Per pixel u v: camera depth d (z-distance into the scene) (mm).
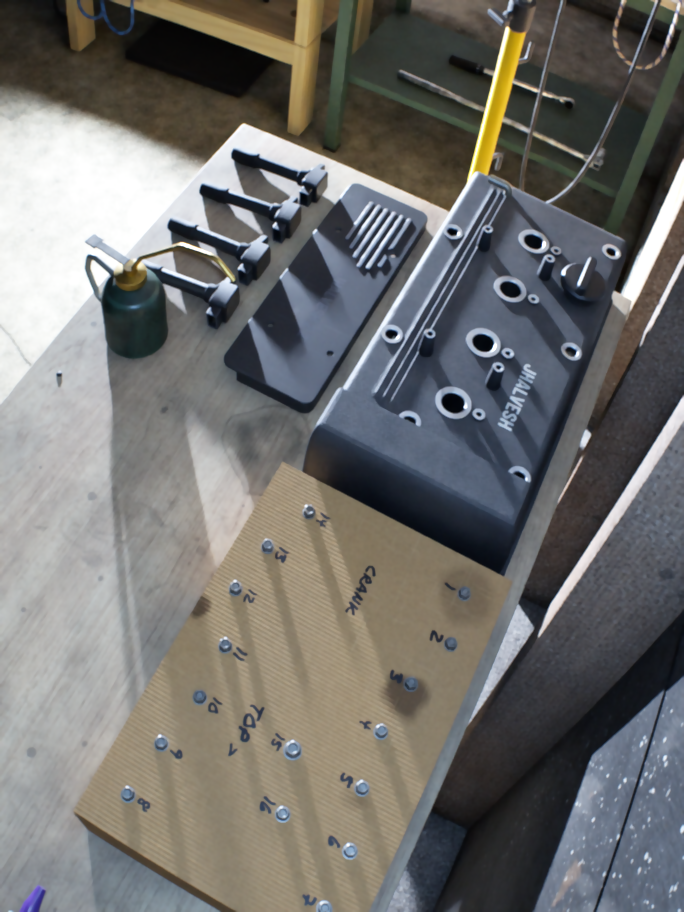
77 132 2496
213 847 754
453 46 2518
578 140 2355
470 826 1360
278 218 1217
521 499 922
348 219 1247
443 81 2415
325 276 1186
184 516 1005
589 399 1160
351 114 2665
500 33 2681
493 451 972
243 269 1165
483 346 1073
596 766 762
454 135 2671
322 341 1129
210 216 1248
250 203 1241
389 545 929
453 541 958
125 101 2590
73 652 908
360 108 2686
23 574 944
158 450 1045
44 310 2146
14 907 769
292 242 1240
